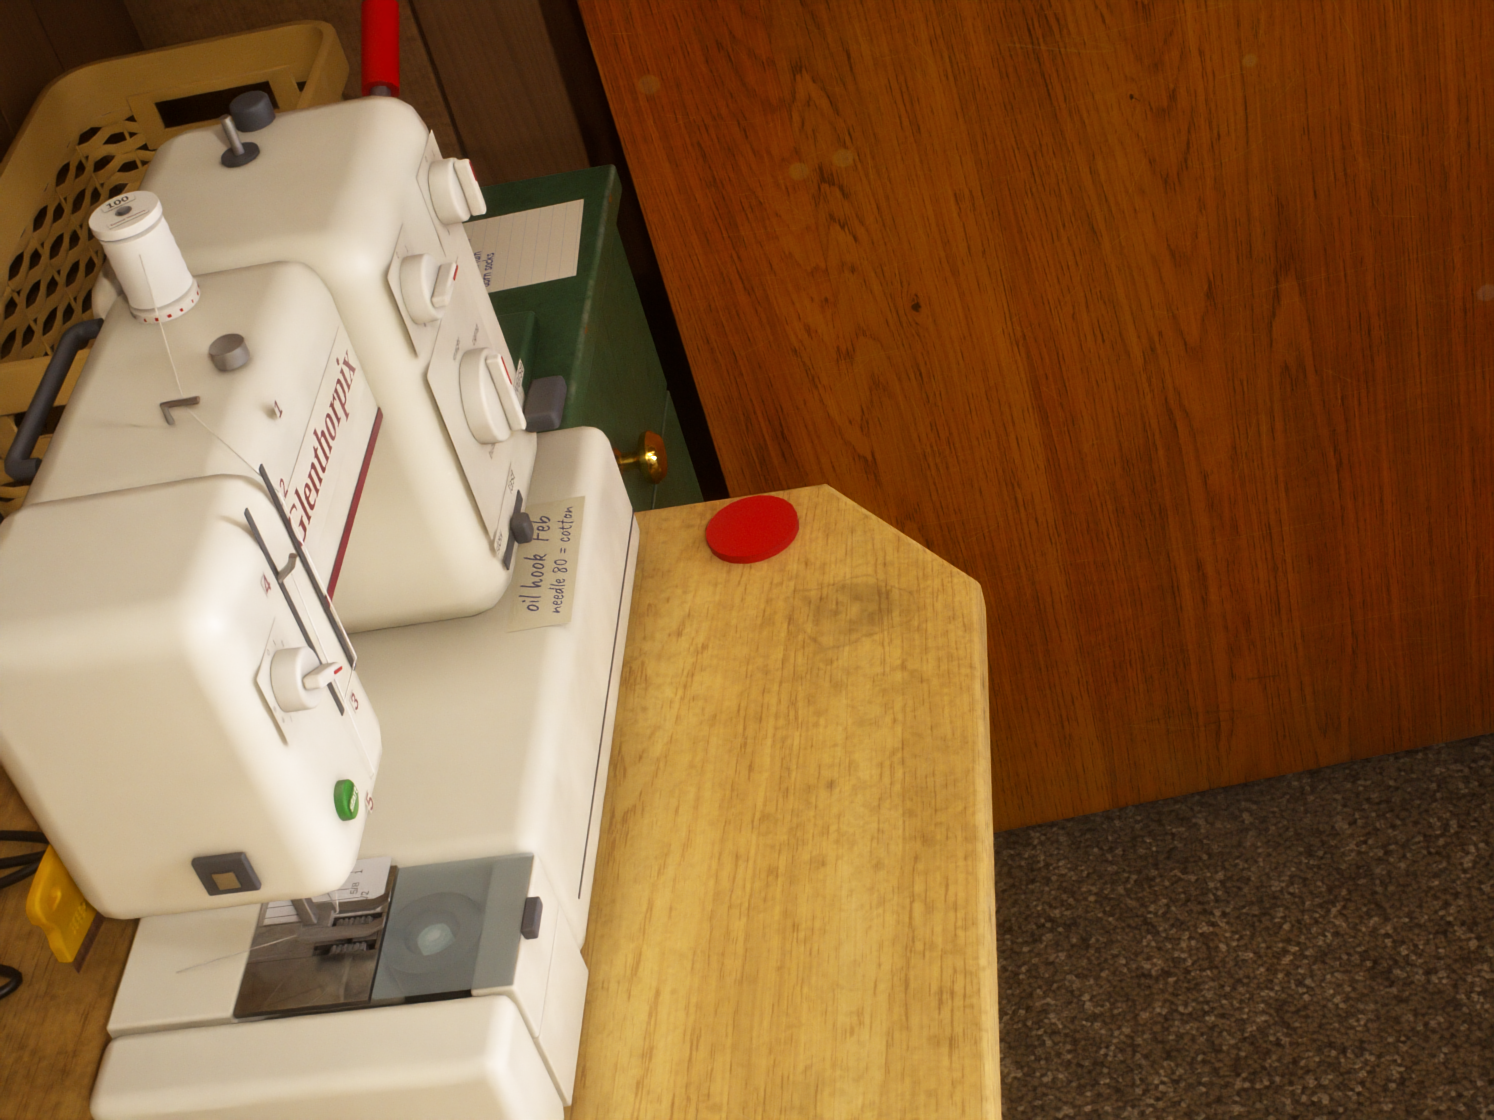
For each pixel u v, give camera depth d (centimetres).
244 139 102.0
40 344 142.6
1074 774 197.5
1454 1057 175.7
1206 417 174.2
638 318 161.5
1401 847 191.7
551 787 99.2
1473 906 185.7
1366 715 194.9
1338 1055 178.2
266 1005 92.4
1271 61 155.6
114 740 80.2
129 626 77.5
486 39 167.9
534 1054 91.6
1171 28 153.6
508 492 107.4
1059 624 186.6
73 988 107.7
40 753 80.8
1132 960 189.4
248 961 94.4
